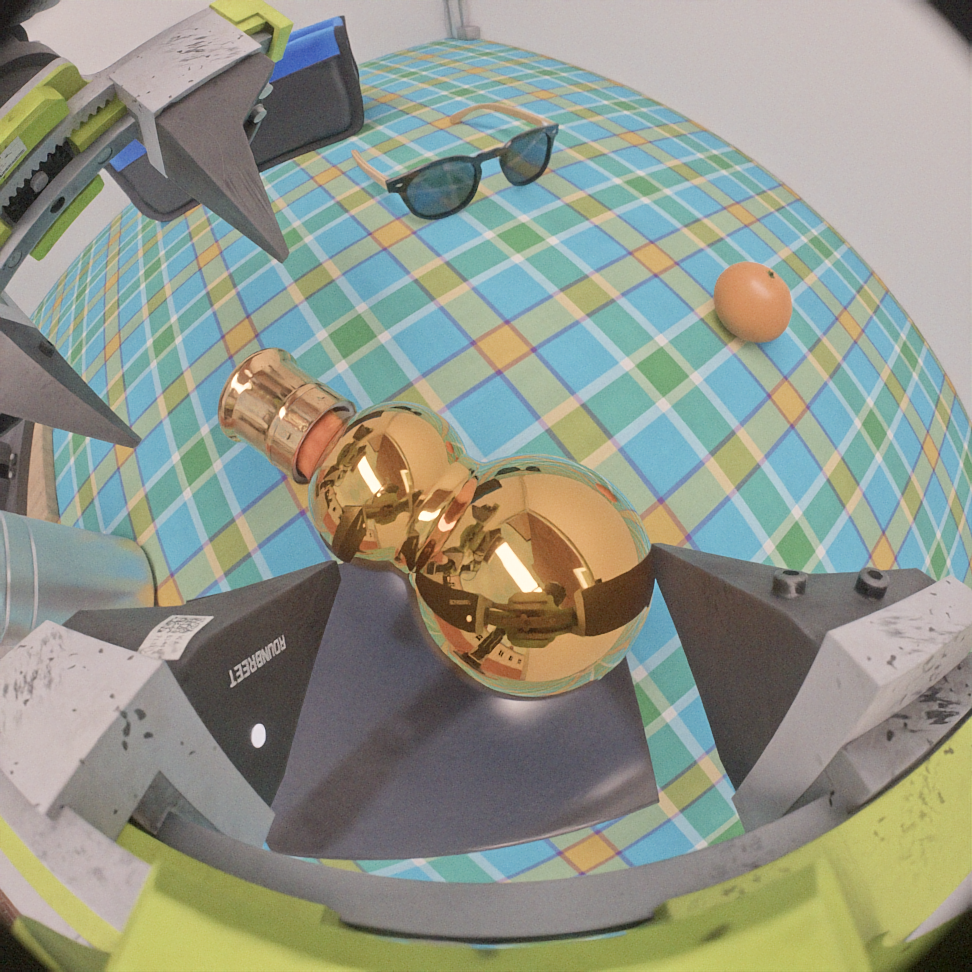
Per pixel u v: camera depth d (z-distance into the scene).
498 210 0.246
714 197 0.245
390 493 0.081
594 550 0.072
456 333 0.221
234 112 0.060
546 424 0.204
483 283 0.229
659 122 0.281
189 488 0.211
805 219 0.240
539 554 0.070
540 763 0.154
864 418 0.191
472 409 0.209
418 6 0.310
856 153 0.154
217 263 0.261
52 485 0.220
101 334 0.263
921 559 0.162
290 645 0.069
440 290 0.230
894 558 0.166
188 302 0.253
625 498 0.088
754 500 0.186
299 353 0.227
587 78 0.315
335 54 0.197
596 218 0.240
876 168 0.146
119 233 0.317
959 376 0.176
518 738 0.158
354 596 0.179
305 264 0.247
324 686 0.169
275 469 0.209
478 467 0.093
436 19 0.347
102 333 0.263
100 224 0.325
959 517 0.162
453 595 0.074
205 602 0.060
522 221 0.242
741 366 0.205
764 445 0.193
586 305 0.221
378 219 0.253
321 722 0.164
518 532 0.073
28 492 0.208
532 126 0.279
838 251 0.229
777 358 0.205
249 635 0.056
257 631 0.058
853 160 0.163
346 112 0.263
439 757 0.158
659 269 0.226
